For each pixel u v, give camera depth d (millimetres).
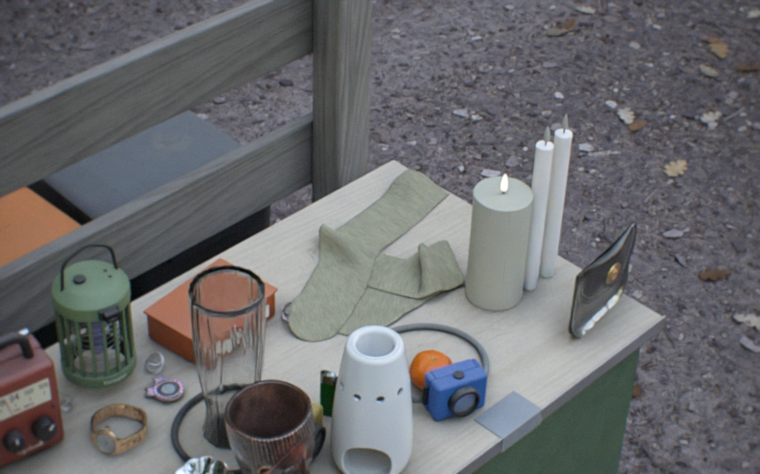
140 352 1759
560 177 1808
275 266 1900
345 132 2091
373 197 2030
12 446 1557
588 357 1782
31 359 1555
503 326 1822
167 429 1657
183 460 1620
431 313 1837
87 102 1789
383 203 2015
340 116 2069
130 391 1704
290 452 1482
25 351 1547
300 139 2123
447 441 1659
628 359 1870
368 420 1539
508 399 1716
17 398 1547
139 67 1827
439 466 1628
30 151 1757
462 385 1665
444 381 1663
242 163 2054
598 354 1787
